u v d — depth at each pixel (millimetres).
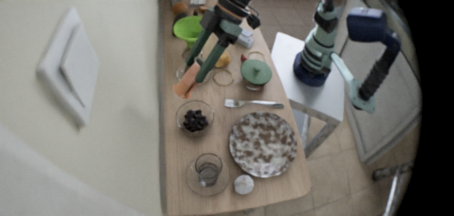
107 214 195
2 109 96
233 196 537
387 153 1136
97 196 185
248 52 802
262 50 802
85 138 206
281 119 619
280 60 900
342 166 1191
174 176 584
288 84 828
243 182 507
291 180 535
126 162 328
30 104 125
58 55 153
